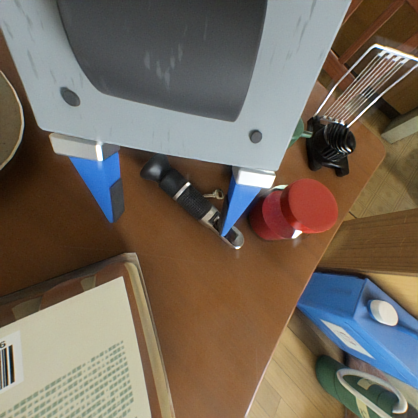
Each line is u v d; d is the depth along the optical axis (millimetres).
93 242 215
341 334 882
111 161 139
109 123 101
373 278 828
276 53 87
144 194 246
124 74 77
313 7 81
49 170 224
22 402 86
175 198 233
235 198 142
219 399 212
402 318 786
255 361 231
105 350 97
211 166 287
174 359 209
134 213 236
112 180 144
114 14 68
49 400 88
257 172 127
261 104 96
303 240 297
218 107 85
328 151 335
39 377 89
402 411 720
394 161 1568
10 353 89
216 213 237
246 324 239
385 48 289
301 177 333
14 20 84
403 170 1564
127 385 96
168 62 73
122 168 247
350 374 833
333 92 1606
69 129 103
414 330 726
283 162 331
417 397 1063
